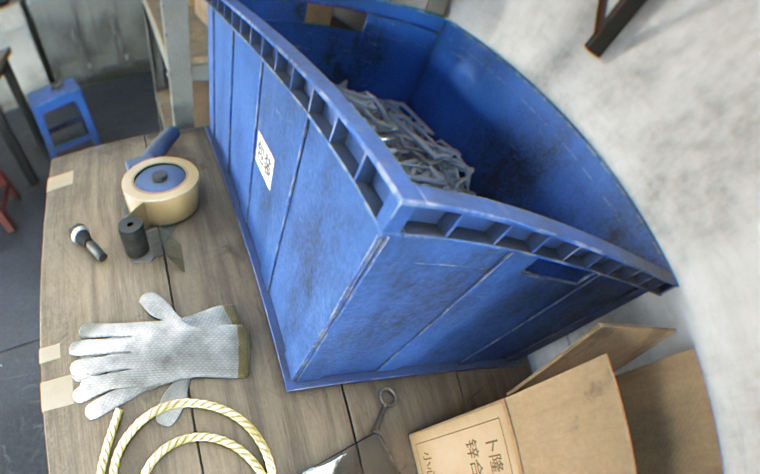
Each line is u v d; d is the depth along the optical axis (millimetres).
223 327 378
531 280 172
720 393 106
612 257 108
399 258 156
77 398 376
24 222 1352
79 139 1256
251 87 204
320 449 376
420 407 382
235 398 382
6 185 1210
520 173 234
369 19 191
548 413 165
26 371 1267
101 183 418
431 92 280
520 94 158
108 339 378
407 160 300
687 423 131
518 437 205
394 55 245
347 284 189
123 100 1473
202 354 374
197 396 382
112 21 1004
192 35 323
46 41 1019
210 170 419
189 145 427
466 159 306
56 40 1038
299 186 210
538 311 224
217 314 385
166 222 395
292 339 332
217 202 411
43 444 1238
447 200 104
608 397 110
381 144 107
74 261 401
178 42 273
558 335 278
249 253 388
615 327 114
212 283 396
